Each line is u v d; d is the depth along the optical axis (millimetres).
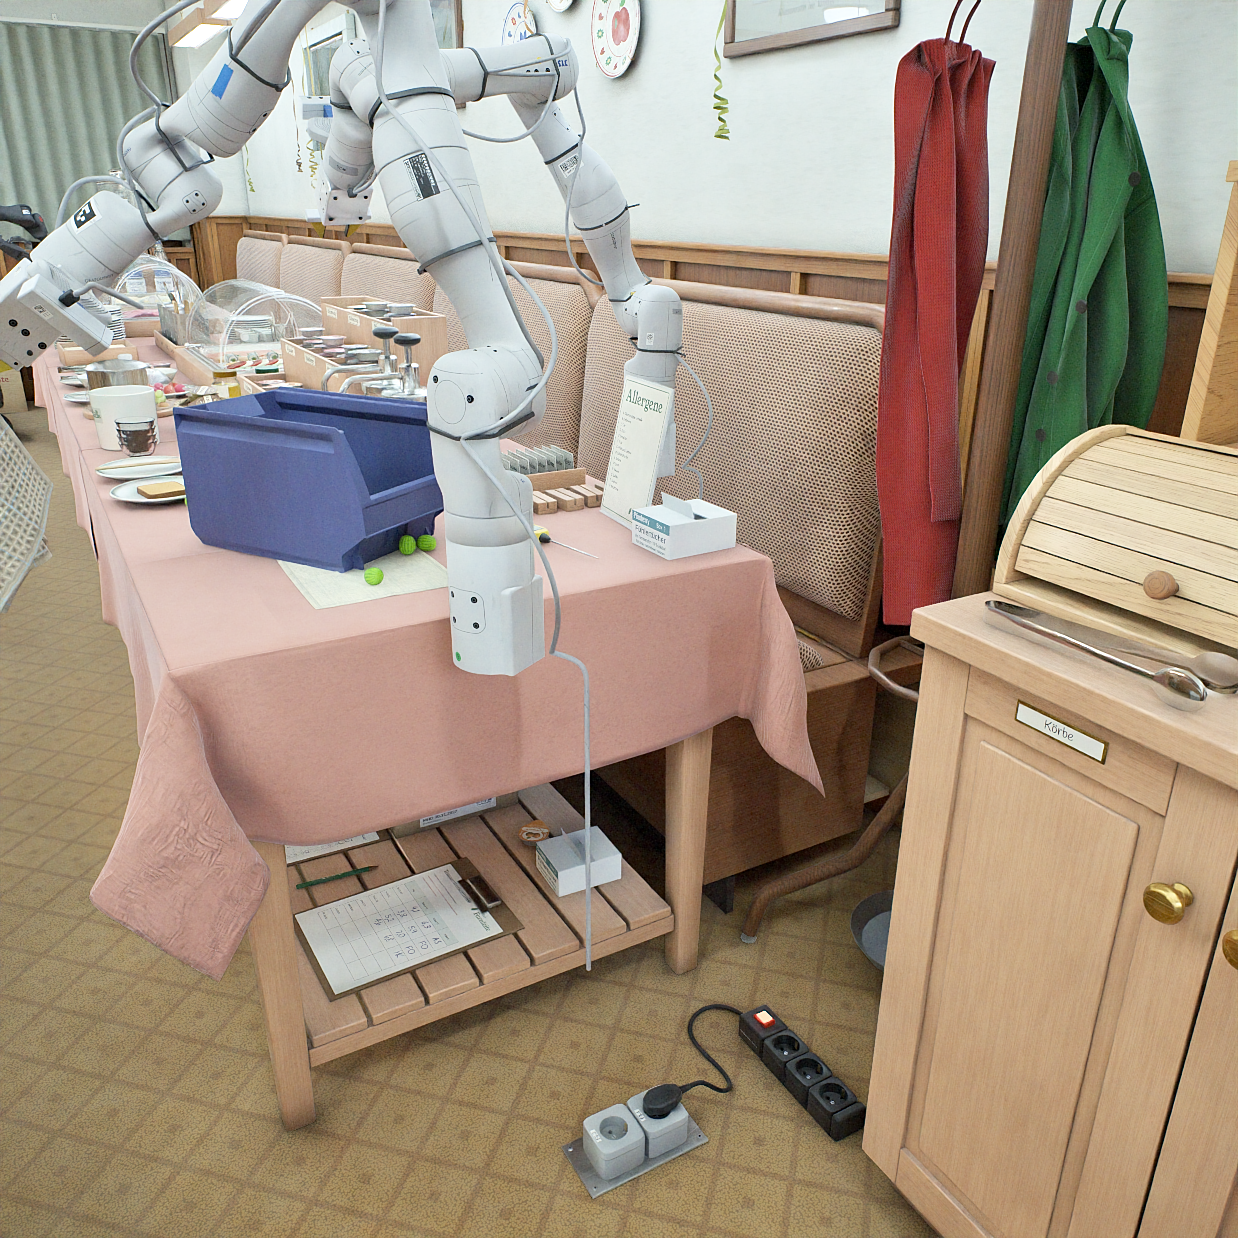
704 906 1927
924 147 1401
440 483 1047
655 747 1490
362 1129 1461
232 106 1035
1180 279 1423
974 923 1069
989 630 981
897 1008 1199
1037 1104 1038
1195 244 1436
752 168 2223
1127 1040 924
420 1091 1524
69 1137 1446
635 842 2118
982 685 996
